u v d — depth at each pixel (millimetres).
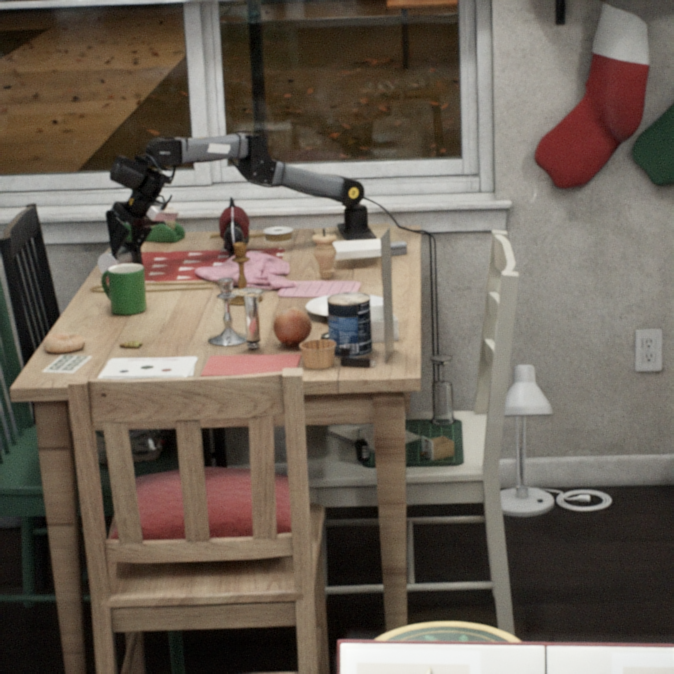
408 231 4621
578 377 4828
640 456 4876
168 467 3873
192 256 4457
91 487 3153
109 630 3253
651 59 4582
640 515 4690
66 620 3676
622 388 4831
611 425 4862
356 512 4790
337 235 4535
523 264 4747
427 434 3998
